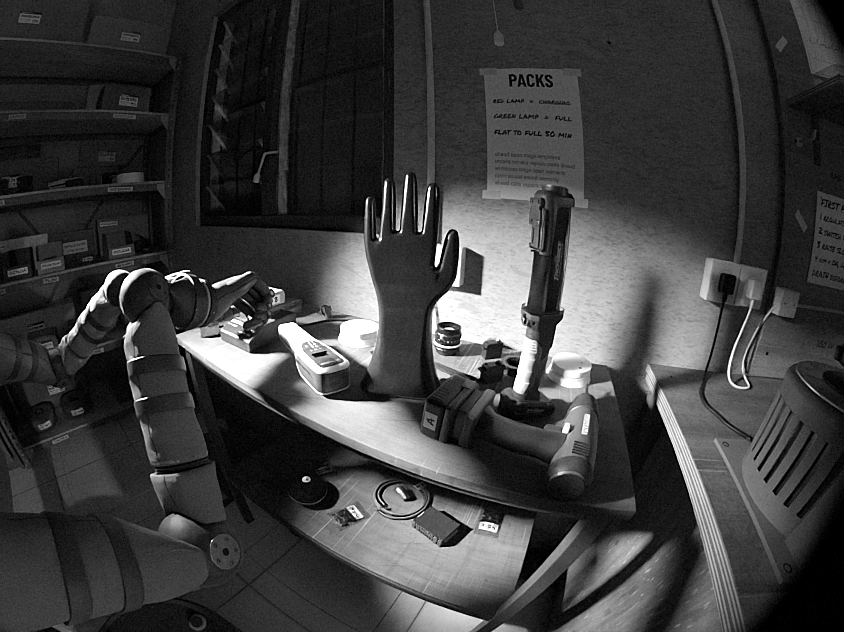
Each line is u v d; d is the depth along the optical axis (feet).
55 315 3.456
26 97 2.406
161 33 3.444
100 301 1.237
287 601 1.809
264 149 3.327
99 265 3.564
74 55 2.445
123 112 3.379
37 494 1.800
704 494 0.483
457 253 1.472
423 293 1.522
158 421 0.664
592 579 1.118
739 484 0.398
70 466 2.595
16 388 2.577
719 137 0.995
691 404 0.997
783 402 0.343
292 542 2.619
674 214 1.351
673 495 0.830
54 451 2.693
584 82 1.508
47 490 1.965
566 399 1.456
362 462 3.005
